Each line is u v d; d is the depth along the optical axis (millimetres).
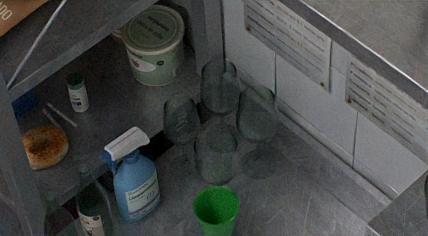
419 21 1259
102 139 2136
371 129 1926
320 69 1919
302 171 2163
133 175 2015
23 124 2168
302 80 2015
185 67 2237
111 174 2383
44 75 1819
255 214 2107
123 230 2100
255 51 2089
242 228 2090
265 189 2141
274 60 2054
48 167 2101
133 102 2188
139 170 2019
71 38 1841
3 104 1785
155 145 2416
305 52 1925
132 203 2058
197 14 2069
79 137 2141
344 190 2075
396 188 1977
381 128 1876
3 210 2479
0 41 1846
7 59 1820
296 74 2019
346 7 1278
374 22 1262
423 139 1793
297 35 1912
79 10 1879
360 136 1970
